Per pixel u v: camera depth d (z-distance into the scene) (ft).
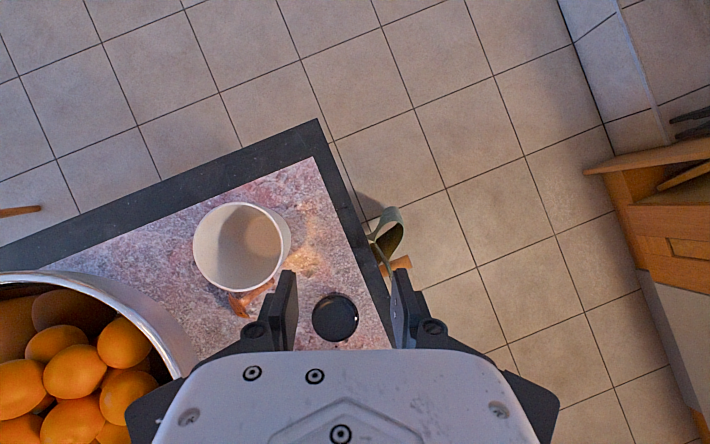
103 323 1.287
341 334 1.300
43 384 1.053
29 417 1.095
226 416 0.292
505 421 0.291
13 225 4.253
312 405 0.299
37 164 4.234
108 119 4.234
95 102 4.223
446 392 0.313
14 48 4.177
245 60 4.246
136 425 0.359
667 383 4.518
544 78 4.339
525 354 4.461
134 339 1.120
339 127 4.302
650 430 4.535
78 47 4.194
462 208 4.372
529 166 4.374
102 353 1.092
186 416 0.302
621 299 4.463
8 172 4.229
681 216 3.322
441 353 0.357
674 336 4.008
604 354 4.484
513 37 4.312
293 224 1.351
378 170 4.332
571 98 4.356
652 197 3.822
